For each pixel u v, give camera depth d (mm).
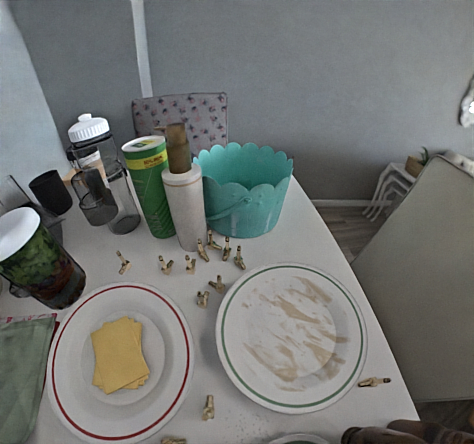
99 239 319
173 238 335
